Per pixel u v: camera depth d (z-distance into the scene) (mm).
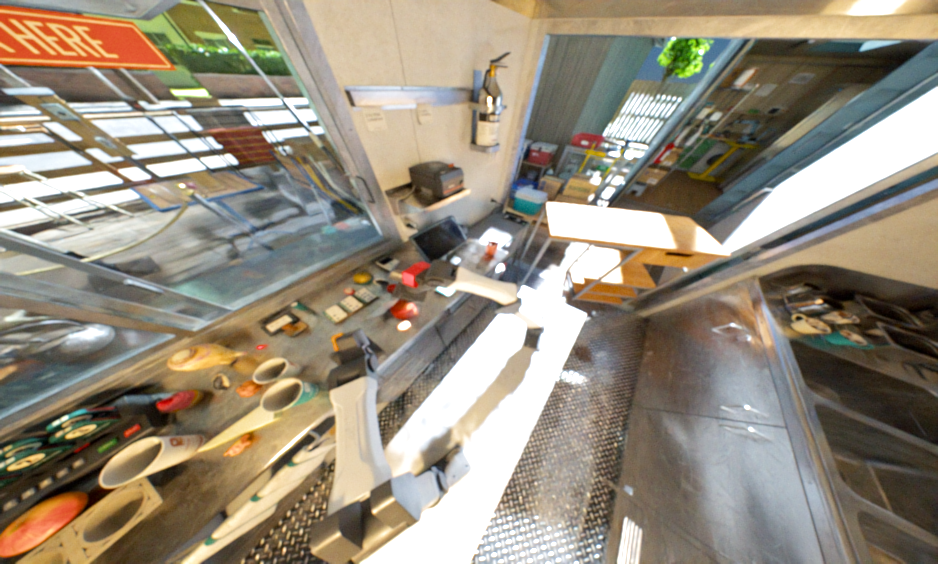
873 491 692
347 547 235
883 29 550
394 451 568
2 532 407
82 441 471
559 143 3600
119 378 537
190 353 543
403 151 773
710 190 4333
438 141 872
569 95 3053
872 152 963
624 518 884
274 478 497
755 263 1104
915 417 731
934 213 719
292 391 588
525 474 1079
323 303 832
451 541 465
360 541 248
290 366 599
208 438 523
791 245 986
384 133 679
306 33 429
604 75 2937
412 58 610
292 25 412
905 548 537
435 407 647
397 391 1116
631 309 1911
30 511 397
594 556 906
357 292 856
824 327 854
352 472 270
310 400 590
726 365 954
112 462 421
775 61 3797
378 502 245
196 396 565
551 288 2043
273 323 742
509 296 517
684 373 1112
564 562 890
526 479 1066
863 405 835
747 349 923
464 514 495
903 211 748
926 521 611
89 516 403
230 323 668
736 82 2656
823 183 1073
